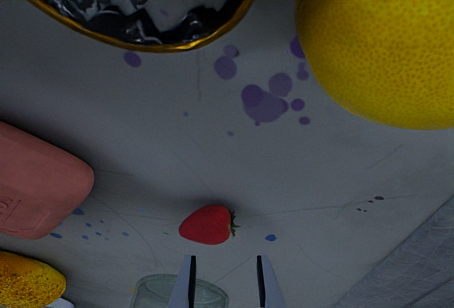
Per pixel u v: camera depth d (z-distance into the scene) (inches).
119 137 8.42
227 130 7.93
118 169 9.38
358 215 10.05
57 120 8.16
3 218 9.74
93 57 6.76
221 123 7.79
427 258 11.41
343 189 9.20
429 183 8.72
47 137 8.64
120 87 7.26
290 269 13.13
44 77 7.23
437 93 3.87
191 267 8.63
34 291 14.19
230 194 9.81
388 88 3.89
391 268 12.02
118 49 6.58
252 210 10.32
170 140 8.35
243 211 10.41
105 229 12.00
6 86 7.51
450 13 3.33
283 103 7.19
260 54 6.40
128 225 11.65
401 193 9.12
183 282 8.23
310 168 8.68
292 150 8.25
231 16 3.44
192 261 8.78
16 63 7.02
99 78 7.13
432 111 4.11
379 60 3.68
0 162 7.94
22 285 13.91
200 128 7.96
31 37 6.54
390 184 8.88
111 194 10.32
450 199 9.12
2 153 7.89
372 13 3.43
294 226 10.80
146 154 8.81
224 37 6.21
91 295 17.30
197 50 6.45
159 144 8.49
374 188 9.06
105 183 9.92
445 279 12.45
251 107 7.36
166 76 6.95
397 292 13.65
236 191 9.68
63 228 12.20
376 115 4.37
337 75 4.02
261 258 9.04
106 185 9.99
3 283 13.71
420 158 8.08
